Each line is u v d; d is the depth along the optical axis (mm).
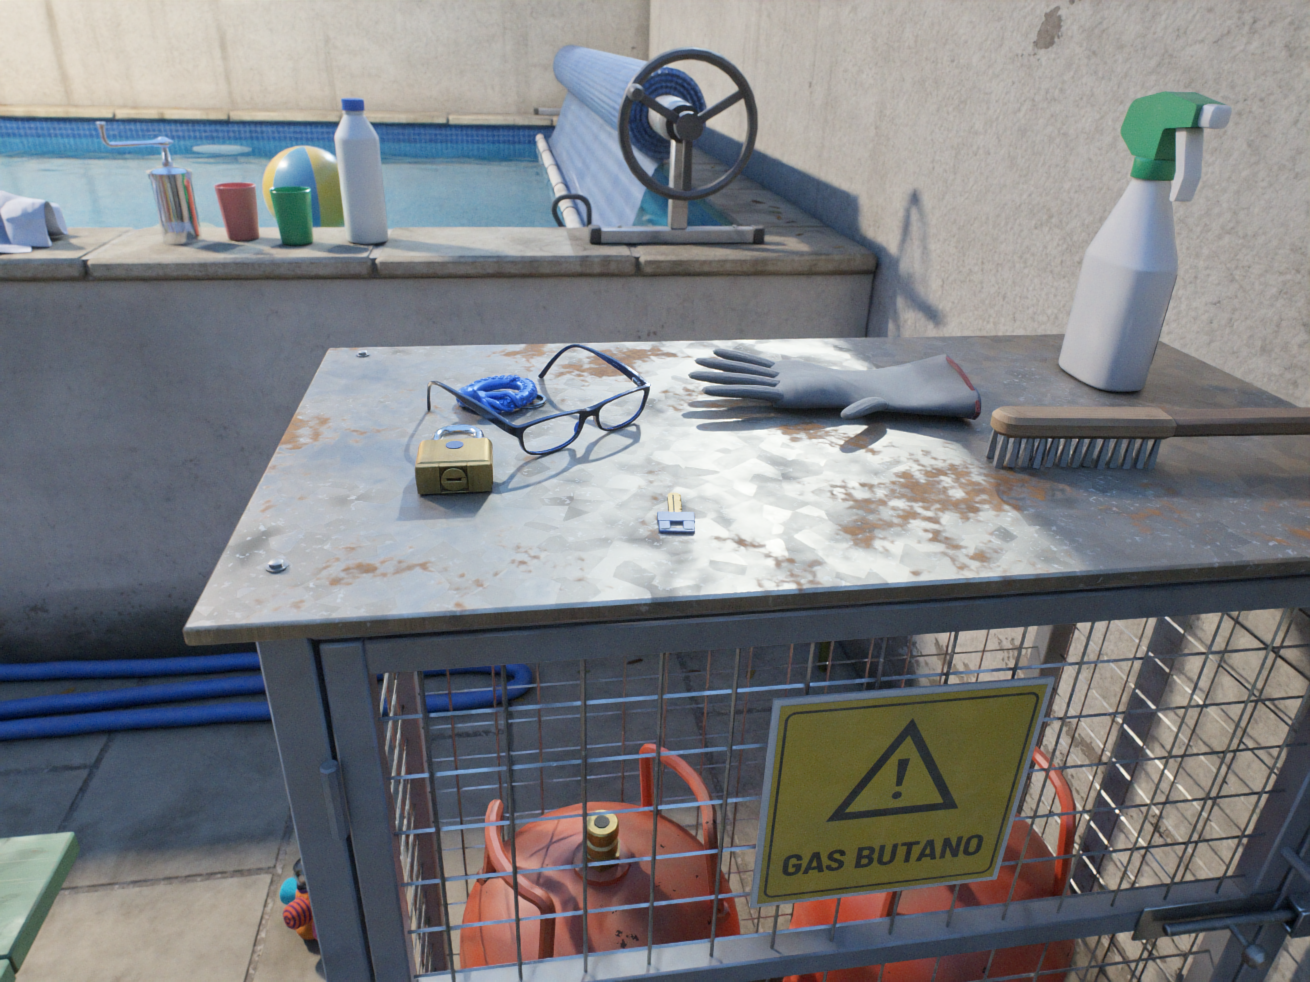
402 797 972
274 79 4316
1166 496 617
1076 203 1191
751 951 717
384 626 468
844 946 724
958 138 1492
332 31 4263
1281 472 658
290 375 1756
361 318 1728
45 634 1925
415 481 604
